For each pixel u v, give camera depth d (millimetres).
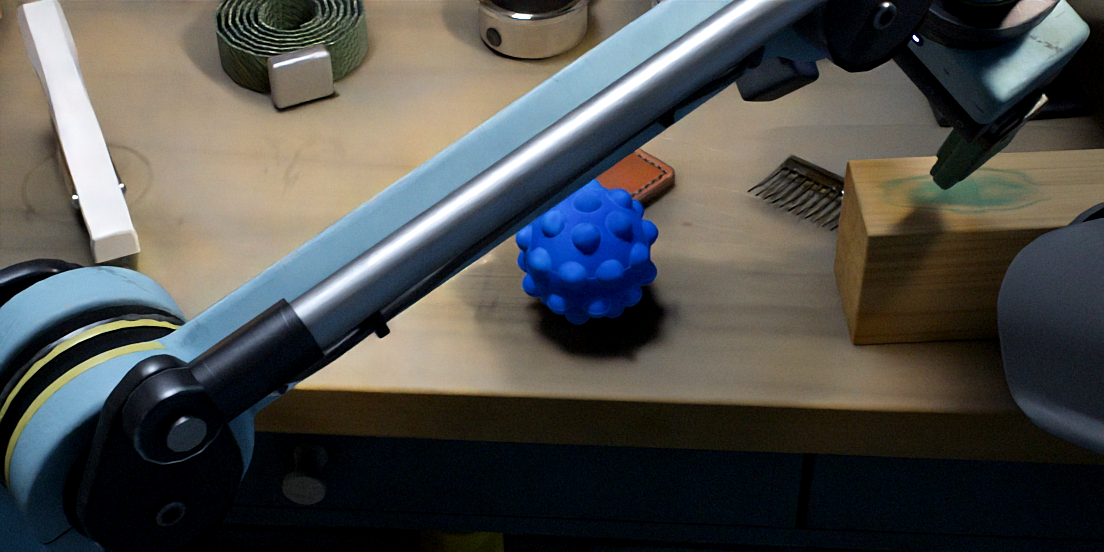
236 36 1030
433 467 942
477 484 949
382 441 930
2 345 506
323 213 956
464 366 873
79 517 485
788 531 961
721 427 867
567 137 481
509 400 863
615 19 1083
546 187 482
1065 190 854
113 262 921
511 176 478
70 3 1100
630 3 1096
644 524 964
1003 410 850
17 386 496
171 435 459
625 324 893
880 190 855
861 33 541
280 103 1014
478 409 869
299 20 1069
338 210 958
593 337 887
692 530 965
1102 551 957
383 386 864
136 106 1025
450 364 874
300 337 465
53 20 939
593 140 483
